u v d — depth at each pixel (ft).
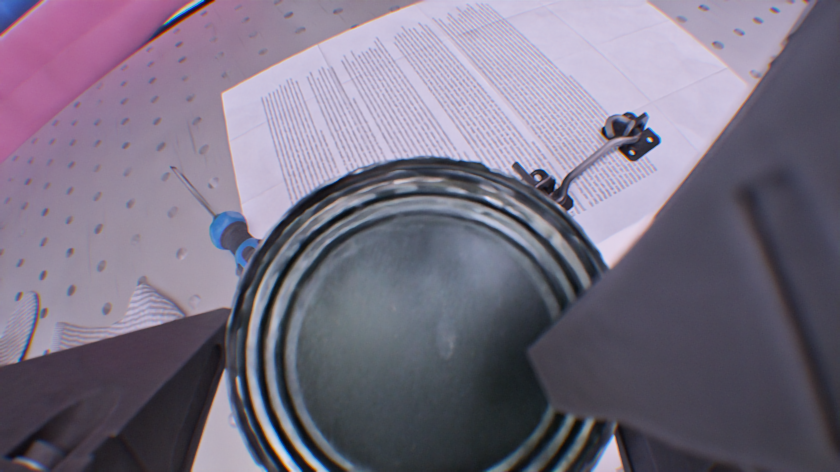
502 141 1.015
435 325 0.266
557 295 0.267
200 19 1.639
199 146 1.206
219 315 0.275
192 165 1.173
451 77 1.145
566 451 0.239
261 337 0.263
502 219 0.280
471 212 0.283
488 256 0.276
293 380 0.256
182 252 1.051
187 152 1.206
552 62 1.119
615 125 0.979
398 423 0.249
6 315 1.060
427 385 0.256
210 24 1.602
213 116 1.261
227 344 0.253
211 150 1.185
